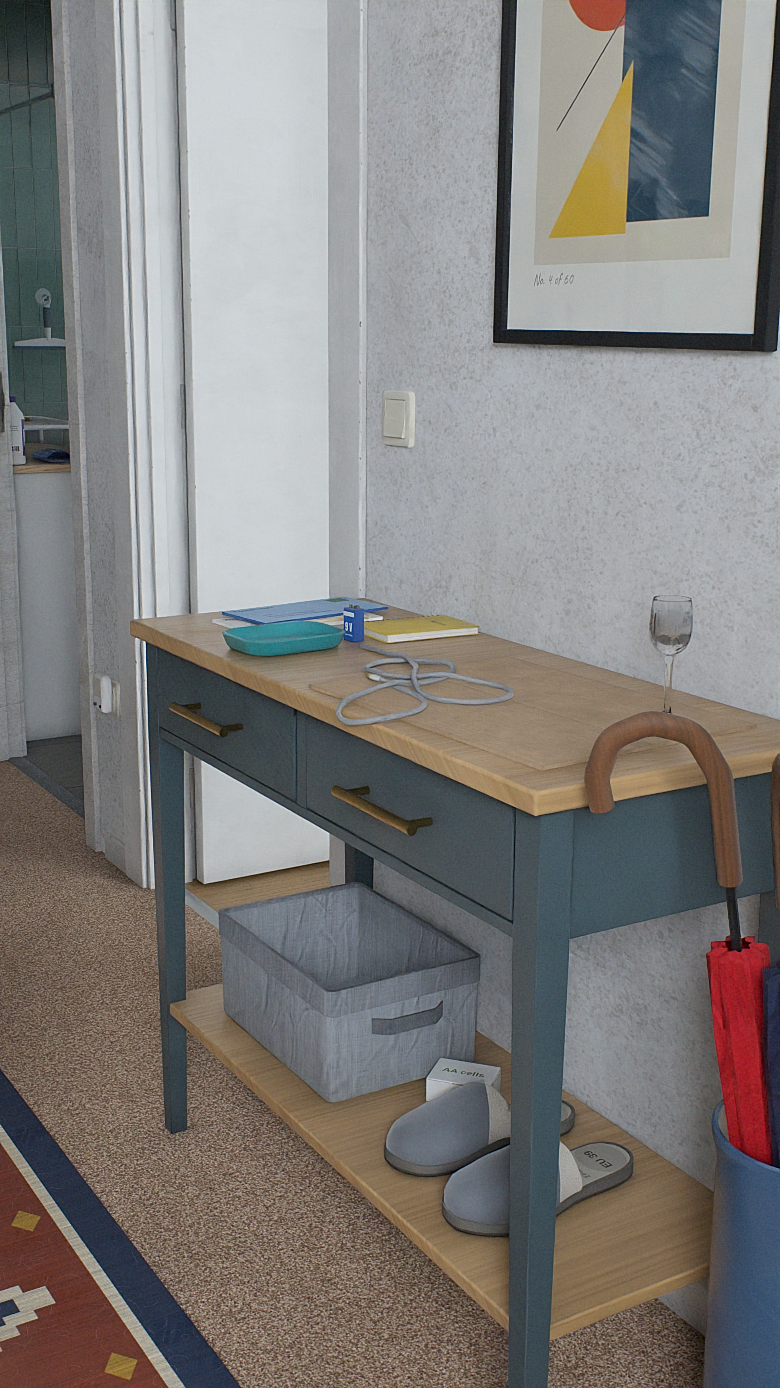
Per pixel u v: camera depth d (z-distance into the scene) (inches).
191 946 122.01
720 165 65.42
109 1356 73.11
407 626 83.40
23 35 236.12
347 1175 73.75
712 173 65.88
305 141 125.82
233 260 124.65
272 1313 76.67
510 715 65.46
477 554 85.12
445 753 60.18
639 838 59.56
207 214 122.75
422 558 90.07
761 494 66.09
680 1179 72.95
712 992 56.04
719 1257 59.03
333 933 93.32
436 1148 72.74
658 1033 76.23
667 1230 68.81
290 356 128.95
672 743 61.61
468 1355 73.66
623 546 74.32
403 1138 73.06
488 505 83.68
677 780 58.57
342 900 93.23
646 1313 76.91
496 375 81.71
